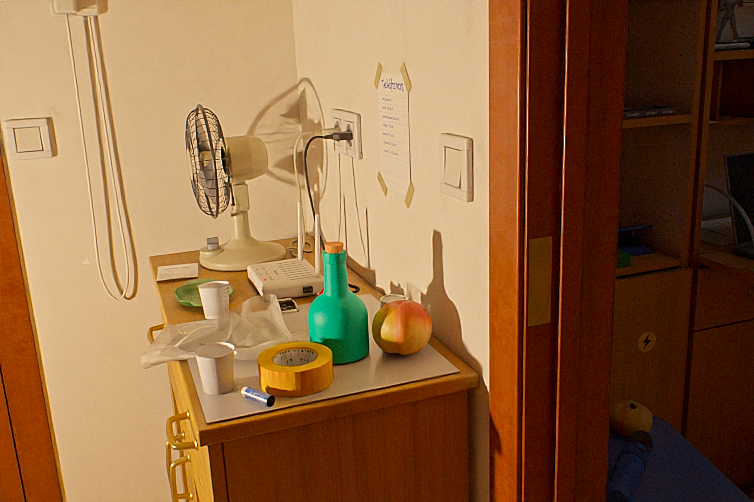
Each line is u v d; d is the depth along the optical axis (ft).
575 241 2.775
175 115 5.341
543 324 2.862
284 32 5.471
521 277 2.796
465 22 2.977
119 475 5.827
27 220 5.163
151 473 5.915
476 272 3.175
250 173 4.908
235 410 2.994
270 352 3.266
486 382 3.222
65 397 5.539
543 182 2.712
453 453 3.345
